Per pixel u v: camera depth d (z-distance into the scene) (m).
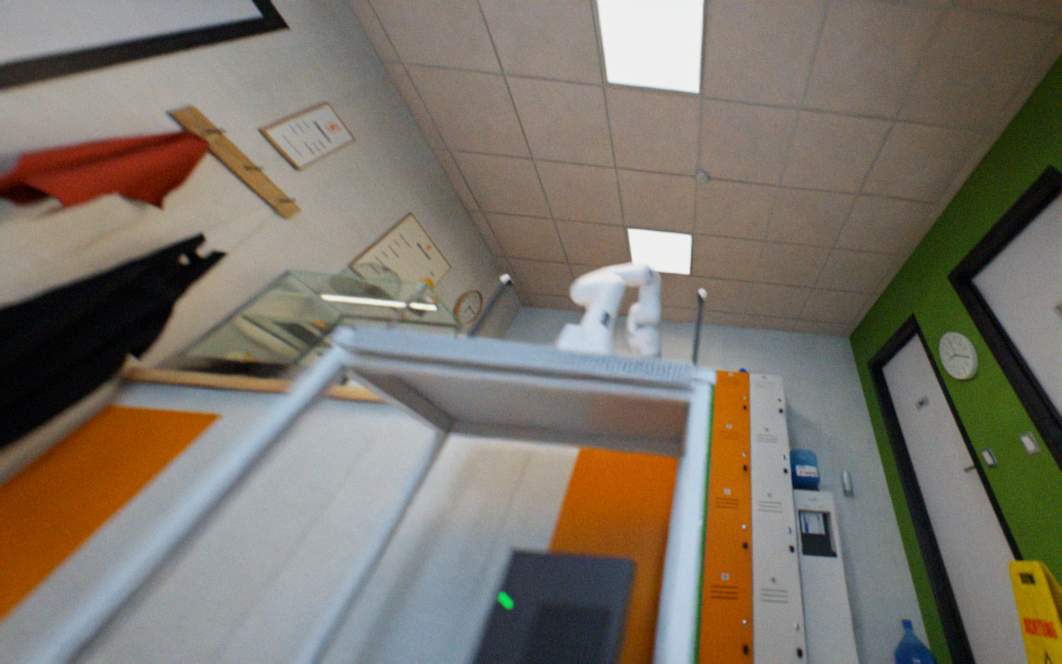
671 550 0.917
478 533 1.013
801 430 3.162
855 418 3.290
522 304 3.801
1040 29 1.711
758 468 2.521
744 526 2.266
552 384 0.707
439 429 1.006
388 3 1.777
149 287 1.207
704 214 2.708
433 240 2.512
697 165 2.387
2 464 1.016
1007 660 1.833
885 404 3.119
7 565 0.882
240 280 1.493
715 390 2.913
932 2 1.655
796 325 3.819
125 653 0.803
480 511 1.050
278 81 1.548
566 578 0.547
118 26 1.130
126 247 1.191
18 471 1.014
